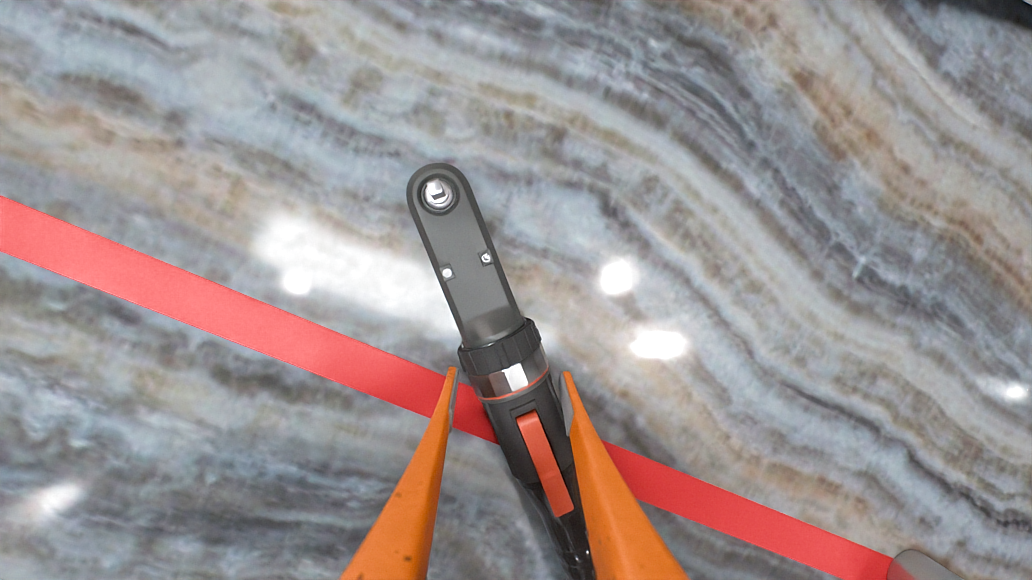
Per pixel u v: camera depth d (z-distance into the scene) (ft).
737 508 0.635
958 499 0.689
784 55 0.608
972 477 0.690
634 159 0.586
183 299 0.519
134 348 0.515
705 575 0.635
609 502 0.333
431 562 0.578
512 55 0.557
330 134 0.532
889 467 0.668
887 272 0.649
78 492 0.516
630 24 0.575
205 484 0.534
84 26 0.491
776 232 0.621
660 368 0.608
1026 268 0.682
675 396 0.613
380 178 0.543
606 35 0.572
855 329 0.647
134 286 0.511
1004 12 0.652
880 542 0.673
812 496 0.652
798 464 0.646
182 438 0.528
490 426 0.578
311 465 0.550
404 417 0.563
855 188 0.634
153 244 0.512
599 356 0.595
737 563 0.641
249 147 0.521
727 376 0.622
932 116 0.645
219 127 0.515
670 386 0.611
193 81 0.509
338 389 0.550
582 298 0.587
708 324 0.614
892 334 0.656
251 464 0.540
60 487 0.513
